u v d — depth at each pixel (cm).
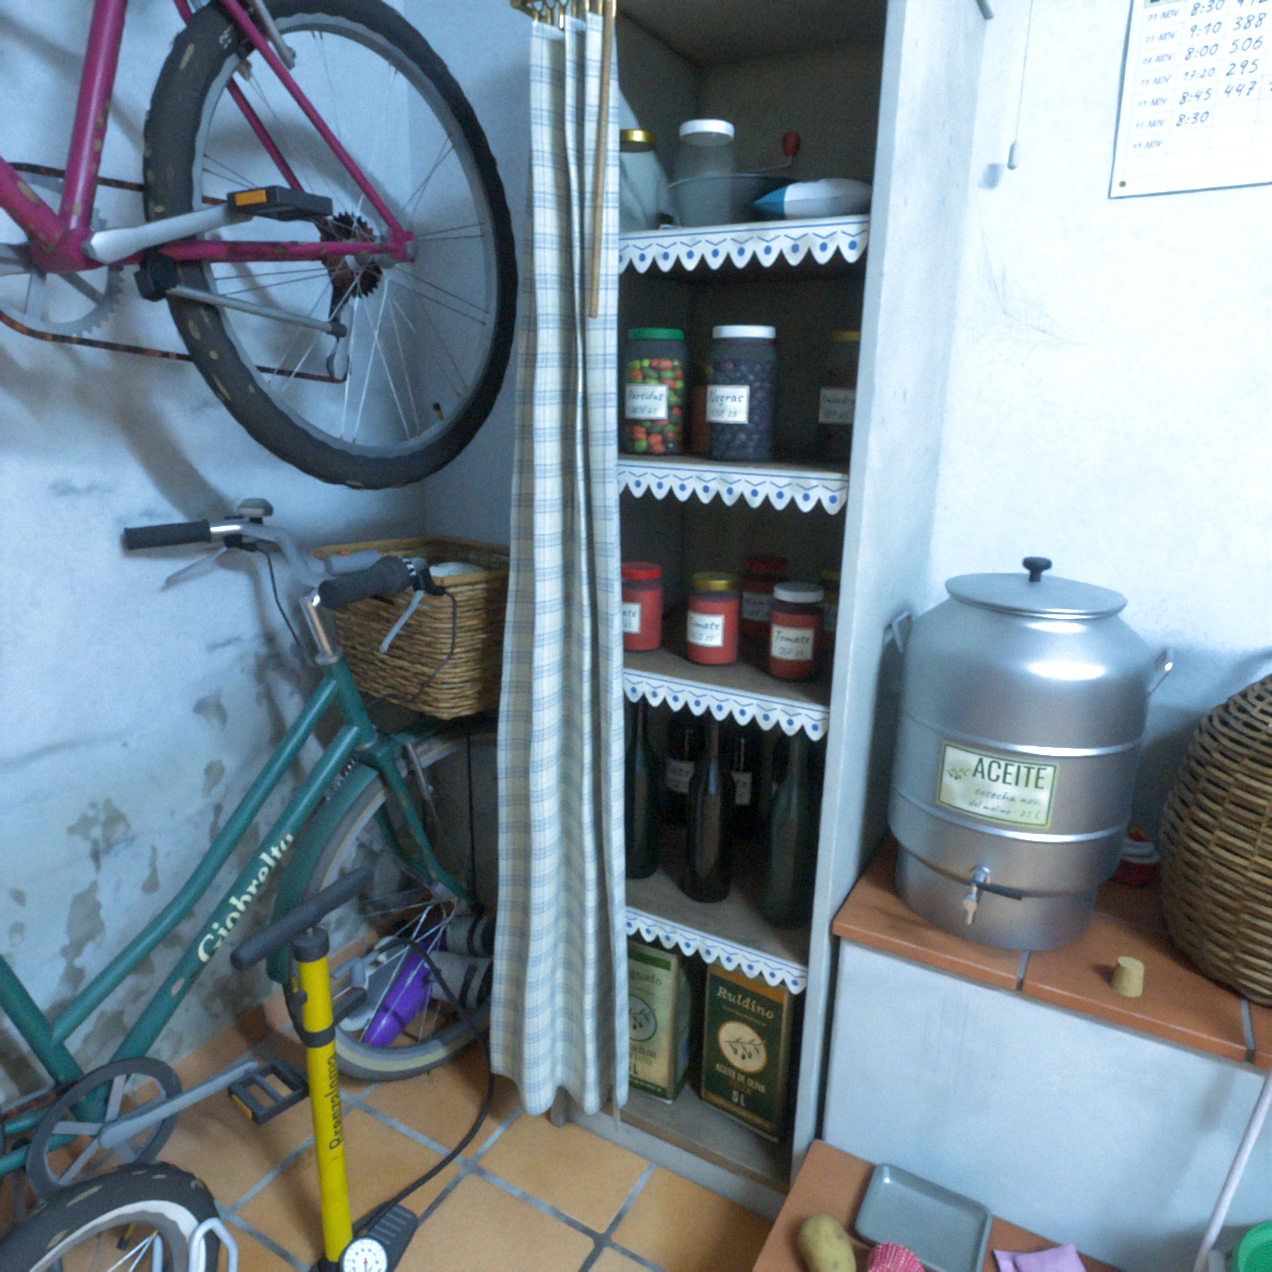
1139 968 103.3
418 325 181.3
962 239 127.0
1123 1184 107.1
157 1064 117.0
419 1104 158.0
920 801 113.7
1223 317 115.5
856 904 121.4
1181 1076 100.9
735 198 120.4
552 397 112.0
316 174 155.3
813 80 132.2
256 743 162.4
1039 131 121.0
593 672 121.5
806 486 107.2
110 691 137.1
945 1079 115.8
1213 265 114.8
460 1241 132.8
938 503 138.5
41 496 124.3
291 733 129.2
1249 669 122.9
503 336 152.5
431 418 185.0
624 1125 148.1
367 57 160.9
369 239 131.0
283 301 153.4
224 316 107.7
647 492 146.0
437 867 148.8
